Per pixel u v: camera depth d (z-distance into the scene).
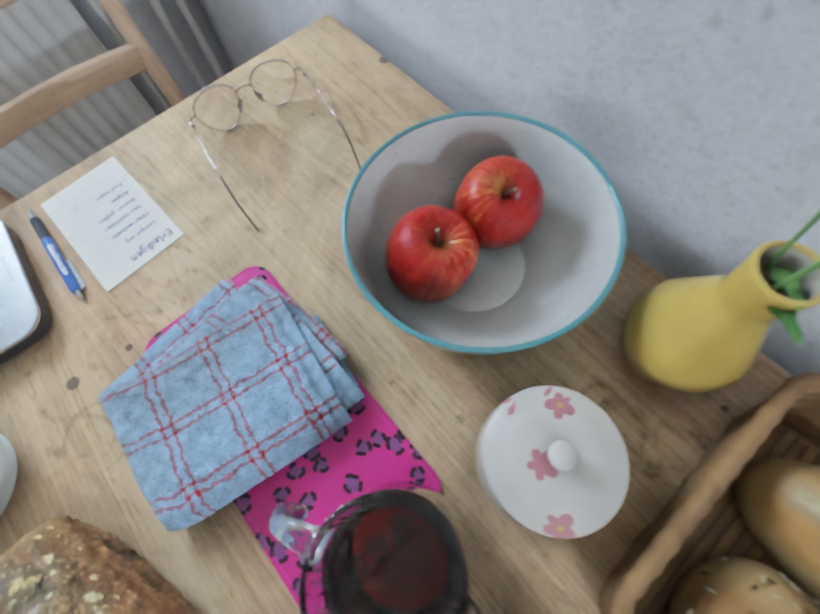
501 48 0.401
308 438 0.334
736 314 0.252
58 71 0.904
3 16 0.794
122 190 0.468
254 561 0.323
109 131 1.052
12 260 0.415
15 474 0.356
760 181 0.295
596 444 0.267
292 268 0.419
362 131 0.482
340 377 0.348
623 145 0.364
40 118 0.723
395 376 0.371
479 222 0.347
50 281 0.429
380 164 0.367
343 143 0.477
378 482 0.337
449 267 0.322
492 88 0.445
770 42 0.242
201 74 1.158
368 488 0.336
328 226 0.435
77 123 0.998
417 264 0.321
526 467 0.264
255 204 0.451
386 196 0.391
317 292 0.407
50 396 0.382
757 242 0.326
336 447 0.349
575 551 0.313
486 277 0.394
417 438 0.350
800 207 0.286
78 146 1.034
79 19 0.873
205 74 1.216
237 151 0.481
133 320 0.407
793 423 0.325
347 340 0.387
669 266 0.412
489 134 0.384
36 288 0.415
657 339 0.299
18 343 0.388
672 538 0.254
